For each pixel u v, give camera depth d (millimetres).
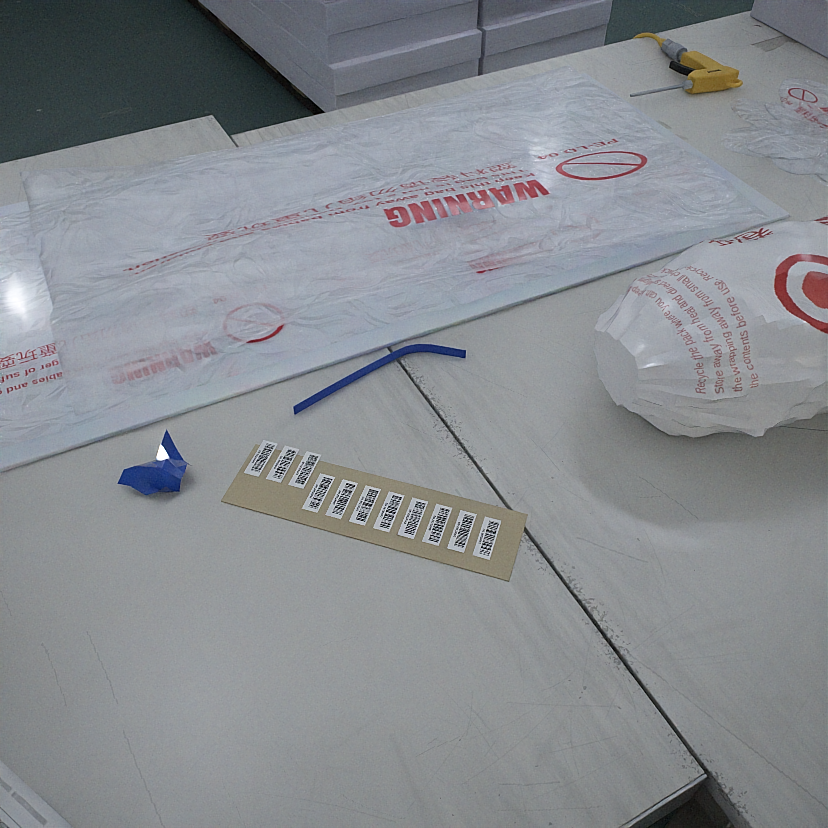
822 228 781
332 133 1179
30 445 802
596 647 659
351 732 611
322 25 2389
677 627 671
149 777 588
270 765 594
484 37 2670
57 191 1100
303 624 673
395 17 2465
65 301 943
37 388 858
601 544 728
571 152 1192
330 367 890
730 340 715
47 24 3389
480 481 779
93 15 3457
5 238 1050
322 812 571
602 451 805
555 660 651
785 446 810
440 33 2592
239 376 871
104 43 3253
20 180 1163
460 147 1194
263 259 961
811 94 1352
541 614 680
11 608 684
